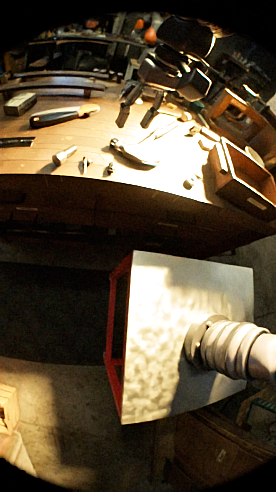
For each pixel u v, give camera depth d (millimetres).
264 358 235
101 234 1044
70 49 1510
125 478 646
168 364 433
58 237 953
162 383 411
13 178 290
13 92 312
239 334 323
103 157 351
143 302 459
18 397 710
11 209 518
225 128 596
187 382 433
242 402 815
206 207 441
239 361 277
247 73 1691
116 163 357
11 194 425
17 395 712
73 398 846
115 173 349
